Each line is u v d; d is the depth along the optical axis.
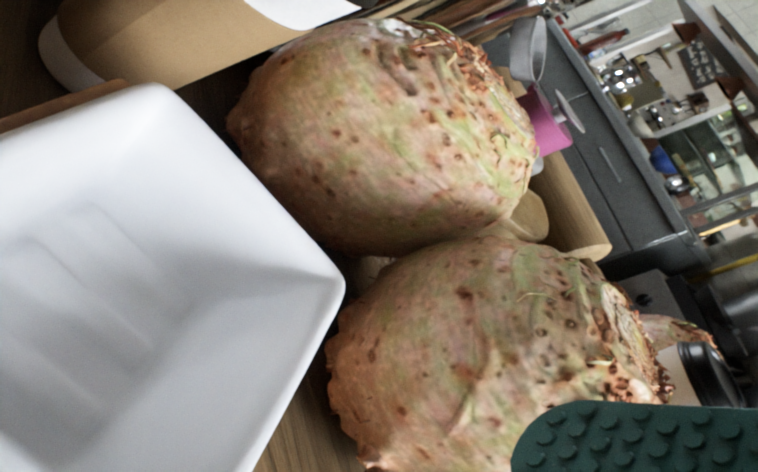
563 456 0.087
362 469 0.221
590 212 0.576
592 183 2.090
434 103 0.217
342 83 0.212
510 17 0.388
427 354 0.183
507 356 0.178
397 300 0.205
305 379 0.225
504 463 0.177
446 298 0.196
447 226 0.236
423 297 0.200
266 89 0.222
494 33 0.403
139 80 0.194
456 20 0.389
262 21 0.177
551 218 0.566
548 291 0.196
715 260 2.372
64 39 0.184
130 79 0.193
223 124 0.270
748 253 2.324
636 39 2.776
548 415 0.095
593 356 0.185
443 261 0.213
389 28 0.231
